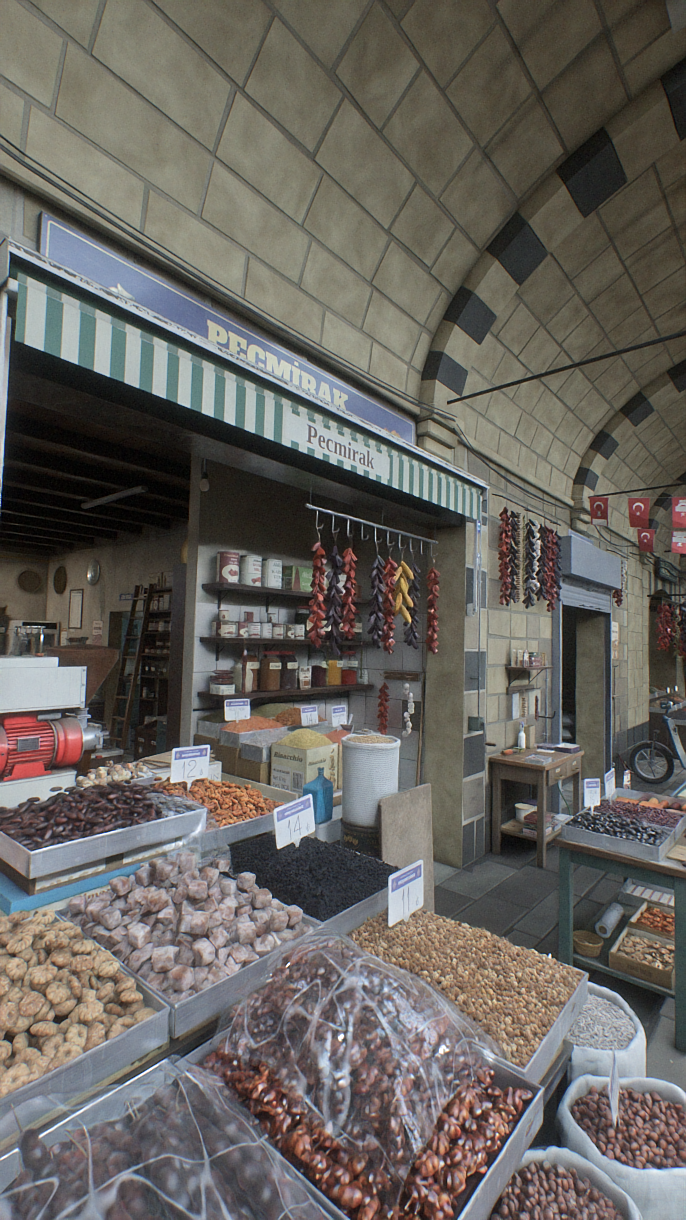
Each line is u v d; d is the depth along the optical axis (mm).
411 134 2896
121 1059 1080
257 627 4027
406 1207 827
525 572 5114
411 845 3064
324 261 3064
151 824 1705
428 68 2687
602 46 2826
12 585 9404
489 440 4786
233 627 3862
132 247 2273
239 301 2632
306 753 3298
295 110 2564
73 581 9164
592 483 6438
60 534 8371
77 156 2122
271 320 2830
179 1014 1176
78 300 2023
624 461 7094
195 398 2390
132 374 2171
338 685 4821
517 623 5195
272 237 2804
